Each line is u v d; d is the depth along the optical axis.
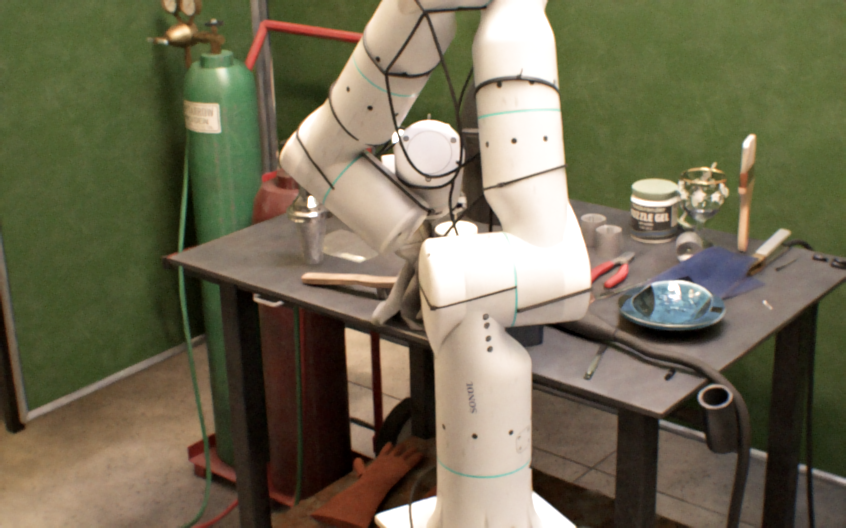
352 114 1.781
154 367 4.232
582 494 2.978
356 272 2.507
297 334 3.007
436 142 1.843
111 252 3.381
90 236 3.319
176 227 3.534
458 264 1.609
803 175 2.735
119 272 3.415
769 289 2.375
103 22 3.212
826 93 2.650
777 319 2.252
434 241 1.638
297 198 2.511
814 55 2.642
